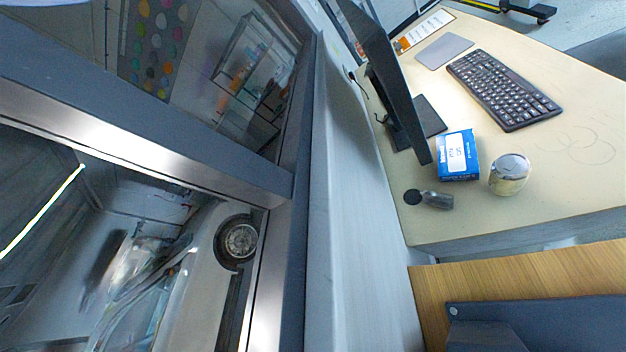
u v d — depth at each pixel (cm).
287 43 244.6
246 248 230.0
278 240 19.4
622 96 28.0
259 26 223.7
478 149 45.6
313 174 24.9
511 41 50.0
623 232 52.7
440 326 32.0
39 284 537.7
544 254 26.2
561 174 31.7
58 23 182.8
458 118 53.3
